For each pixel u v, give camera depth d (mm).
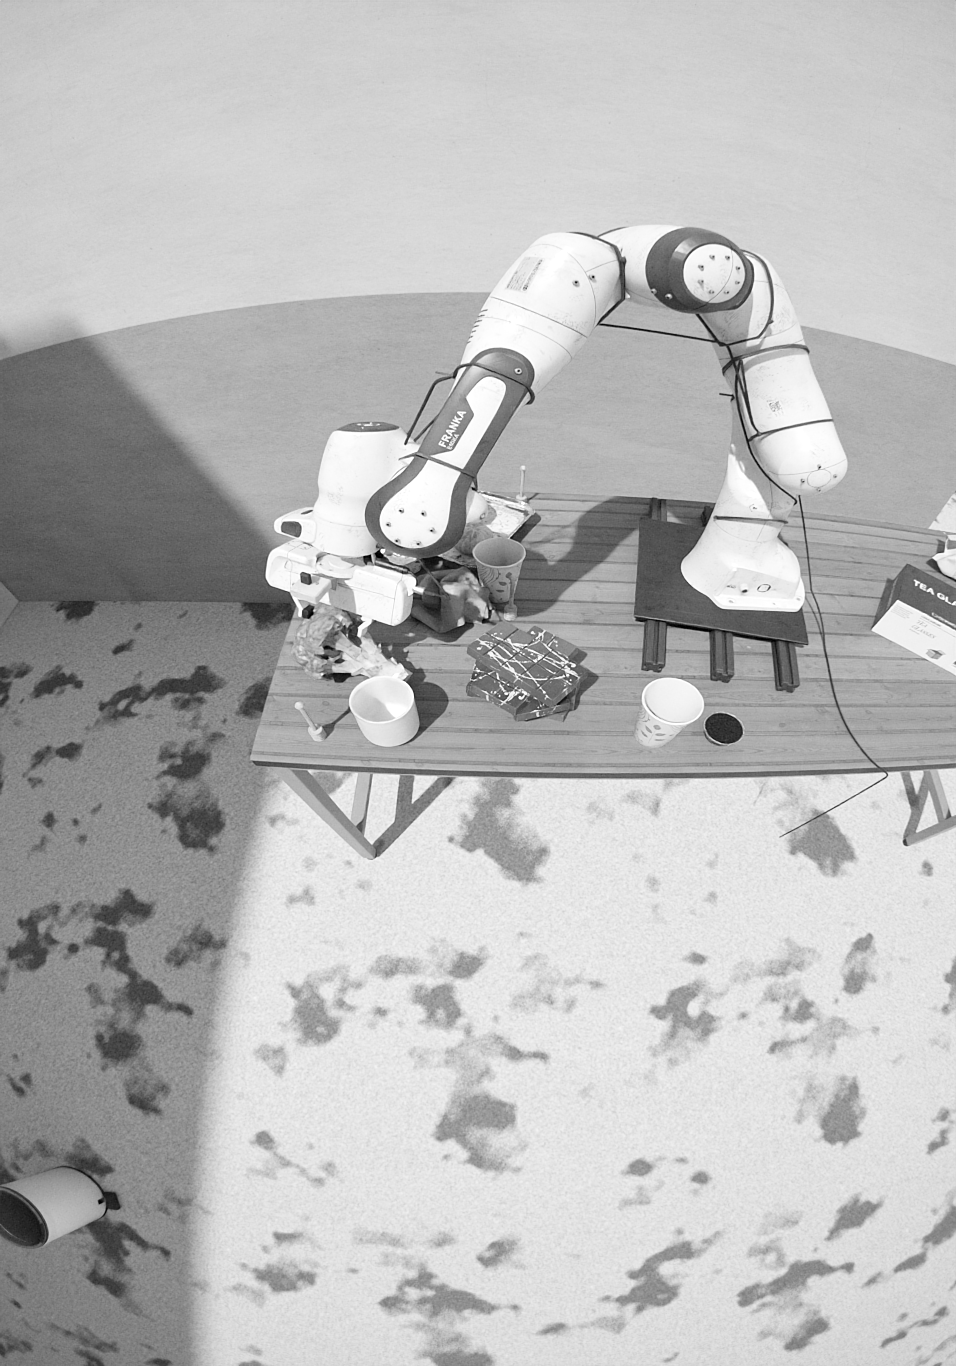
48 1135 860
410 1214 836
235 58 456
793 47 370
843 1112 935
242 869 1431
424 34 445
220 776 1610
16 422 1255
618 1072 1086
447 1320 597
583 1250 752
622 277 445
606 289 443
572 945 1307
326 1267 706
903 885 1334
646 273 414
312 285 972
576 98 566
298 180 738
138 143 600
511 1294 661
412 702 721
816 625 919
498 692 752
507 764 767
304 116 604
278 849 1472
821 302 888
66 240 782
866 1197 738
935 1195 680
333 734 798
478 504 986
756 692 833
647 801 1554
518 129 639
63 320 980
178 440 1366
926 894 1307
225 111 569
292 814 1539
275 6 354
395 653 887
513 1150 960
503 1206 854
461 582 910
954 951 1181
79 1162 823
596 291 438
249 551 1787
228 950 1285
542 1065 1108
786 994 1179
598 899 1382
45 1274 504
